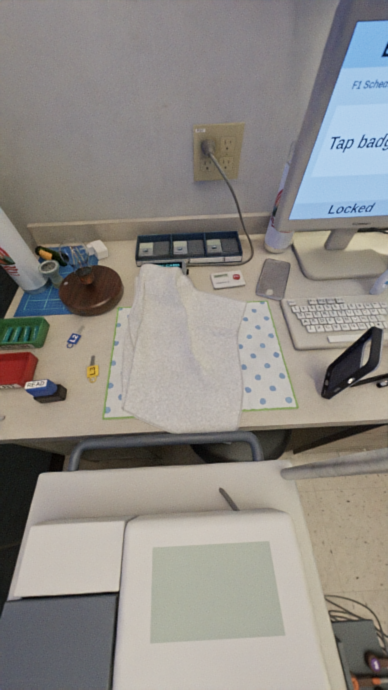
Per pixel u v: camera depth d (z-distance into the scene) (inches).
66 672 8.58
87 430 17.28
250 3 15.63
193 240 27.43
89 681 8.46
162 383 18.98
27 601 9.58
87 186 24.53
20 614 9.37
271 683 8.27
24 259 21.52
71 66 17.58
